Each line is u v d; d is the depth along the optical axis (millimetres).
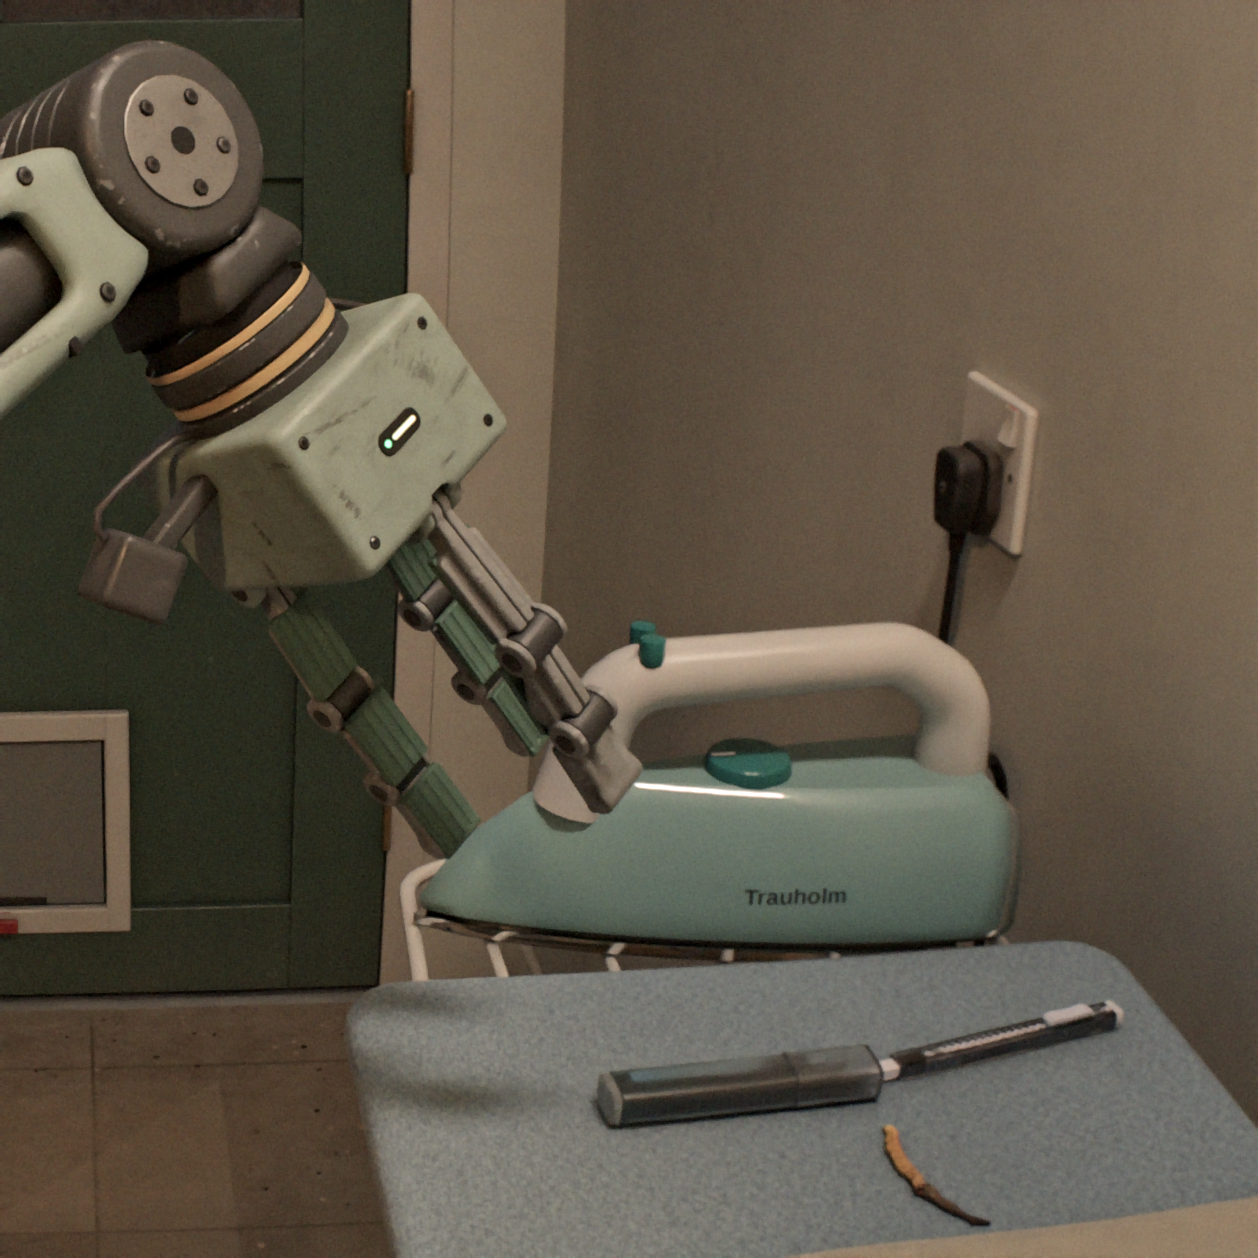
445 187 2083
